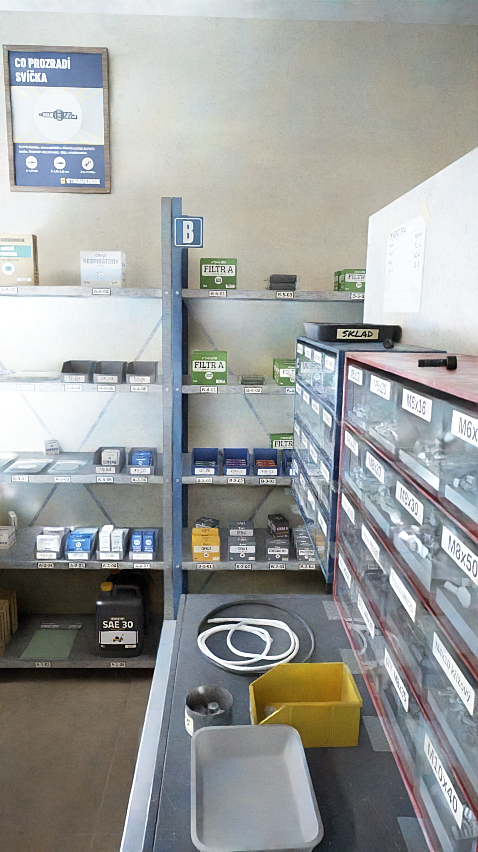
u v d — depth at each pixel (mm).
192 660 1129
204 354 2244
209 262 2241
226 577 2835
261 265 2568
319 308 2609
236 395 2672
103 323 2598
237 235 2542
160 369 2641
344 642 1200
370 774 856
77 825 1832
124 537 2538
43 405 2659
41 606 2839
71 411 2667
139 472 2322
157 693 1109
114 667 2461
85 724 2279
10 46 2369
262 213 2528
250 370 2652
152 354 2628
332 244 2559
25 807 1895
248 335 2623
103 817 1862
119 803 1916
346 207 2532
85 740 2194
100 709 2366
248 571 2832
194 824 715
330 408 853
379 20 2388
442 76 2445
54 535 2407
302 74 2430
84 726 2268
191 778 786
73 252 2539
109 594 2469
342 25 2400
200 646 1149
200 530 2506
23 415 2665
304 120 2463
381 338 1005
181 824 767
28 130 2435
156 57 2405
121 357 2627
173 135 2461
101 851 1745
